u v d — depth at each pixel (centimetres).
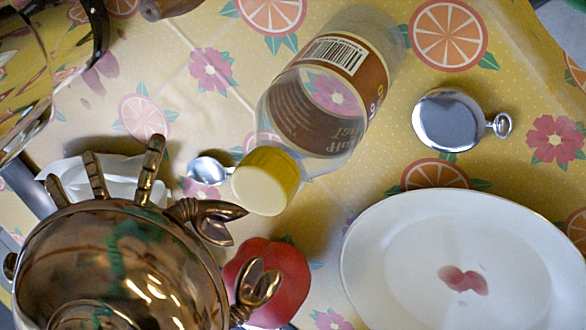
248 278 25.0
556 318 49.4
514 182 44.8
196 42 48.7
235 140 53.2
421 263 52.3
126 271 21.1
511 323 52.4
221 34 47.3
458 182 46.8
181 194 60.2
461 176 46.4
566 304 47.9
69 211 22.5
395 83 44.0
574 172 42.3
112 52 52.8
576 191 43.1
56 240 21.5
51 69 44.1
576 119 40.0
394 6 40.6
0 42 37.9
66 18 45.1
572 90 41.1
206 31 47.7
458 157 45.5
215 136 53.8
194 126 54.1
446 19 39.7
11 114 38.8
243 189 30.9
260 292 25.2
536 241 45.9
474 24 39.1
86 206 22.6
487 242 48.3
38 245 21.8
